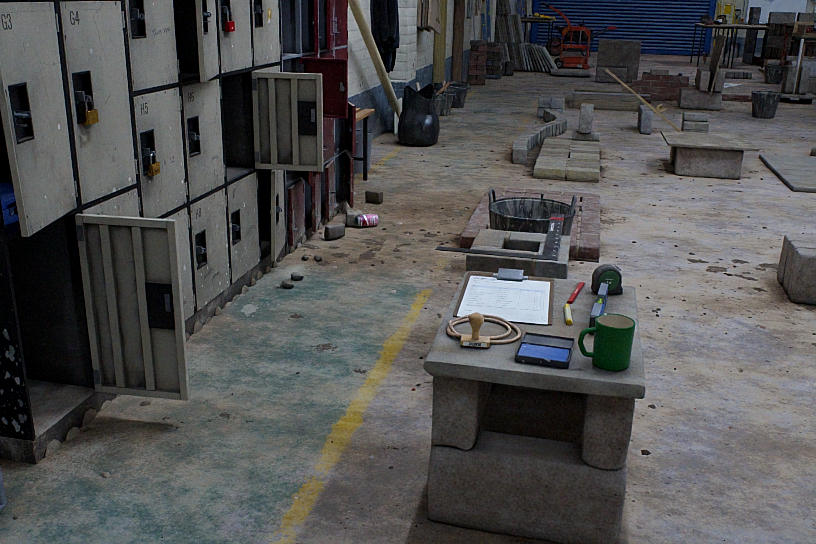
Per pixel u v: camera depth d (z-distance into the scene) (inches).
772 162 240.74
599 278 80.65
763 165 243.13
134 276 87.04
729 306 130.47
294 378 102.70
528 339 70.09
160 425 90.91
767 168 238.92
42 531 72.79
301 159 130.26
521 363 65.80
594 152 240.27
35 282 90.16
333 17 162.94
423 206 186.65
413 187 204.53
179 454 85.38
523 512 72.47
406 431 90.99
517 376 64.65
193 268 113.07
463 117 321.80
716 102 360.14
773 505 79.22
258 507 76.99
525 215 148.11
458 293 80.77
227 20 115.09
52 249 88.28
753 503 79.46
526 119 320.80
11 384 80.21
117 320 88.50
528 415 83.71
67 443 86.86
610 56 463.98
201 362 106.42
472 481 72.61
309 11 153.99
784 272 139.27
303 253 151.35
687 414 96.22
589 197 186.56
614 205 191.89
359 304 127.45
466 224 173.00
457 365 65.49
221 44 115.02
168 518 75.05
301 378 102.75
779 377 106.26
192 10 113.42
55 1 78.83
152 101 98.26
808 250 131.70
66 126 82.30
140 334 89.27
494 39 518.52
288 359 107.93
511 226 135.49
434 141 258.86
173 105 103.35
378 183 207.85
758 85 473.58
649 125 291.11
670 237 167.35
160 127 100.71
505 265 103.89
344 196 184.50
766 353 113.40
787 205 196.11
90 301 88.11
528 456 70.98
